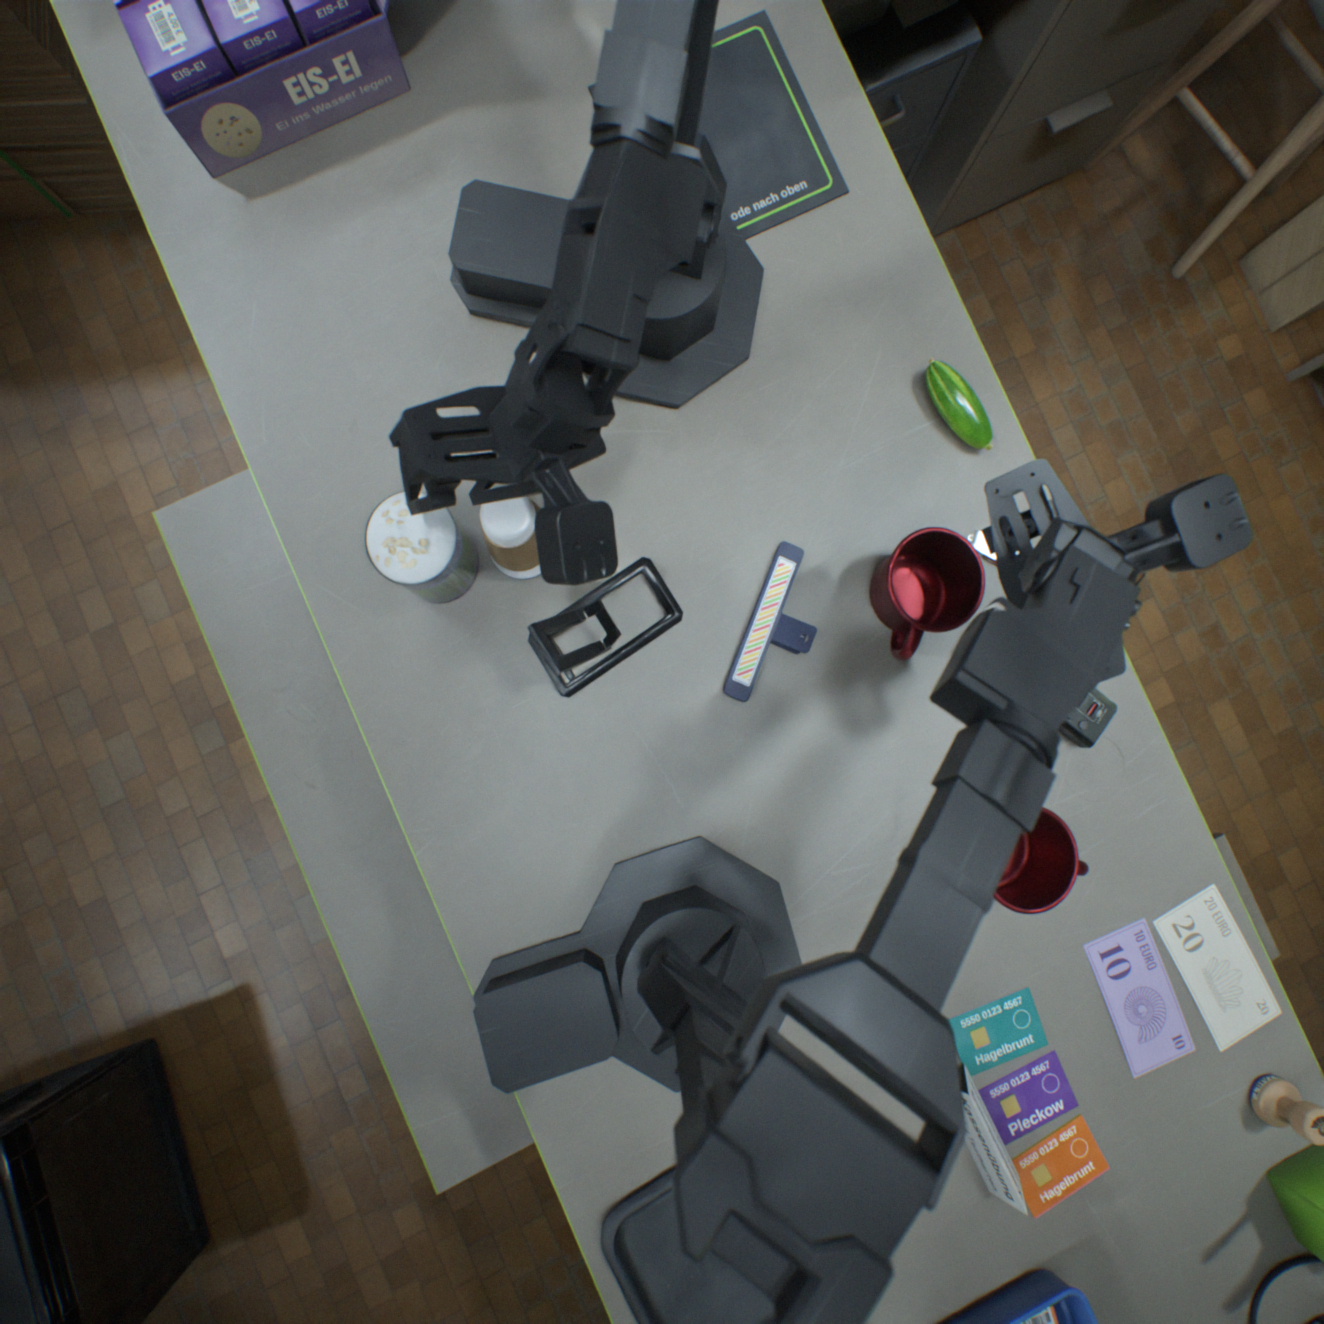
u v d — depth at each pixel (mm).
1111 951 806
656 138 446
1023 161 1688
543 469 536
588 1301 1679
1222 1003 807
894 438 830
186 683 1720
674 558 812
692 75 601
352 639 792
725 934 706
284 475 799
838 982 365
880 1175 345
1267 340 1883
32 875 1681
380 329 813
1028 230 1873
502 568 778
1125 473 1847
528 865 786
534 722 795
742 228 834
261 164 818
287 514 797
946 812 405
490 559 803
